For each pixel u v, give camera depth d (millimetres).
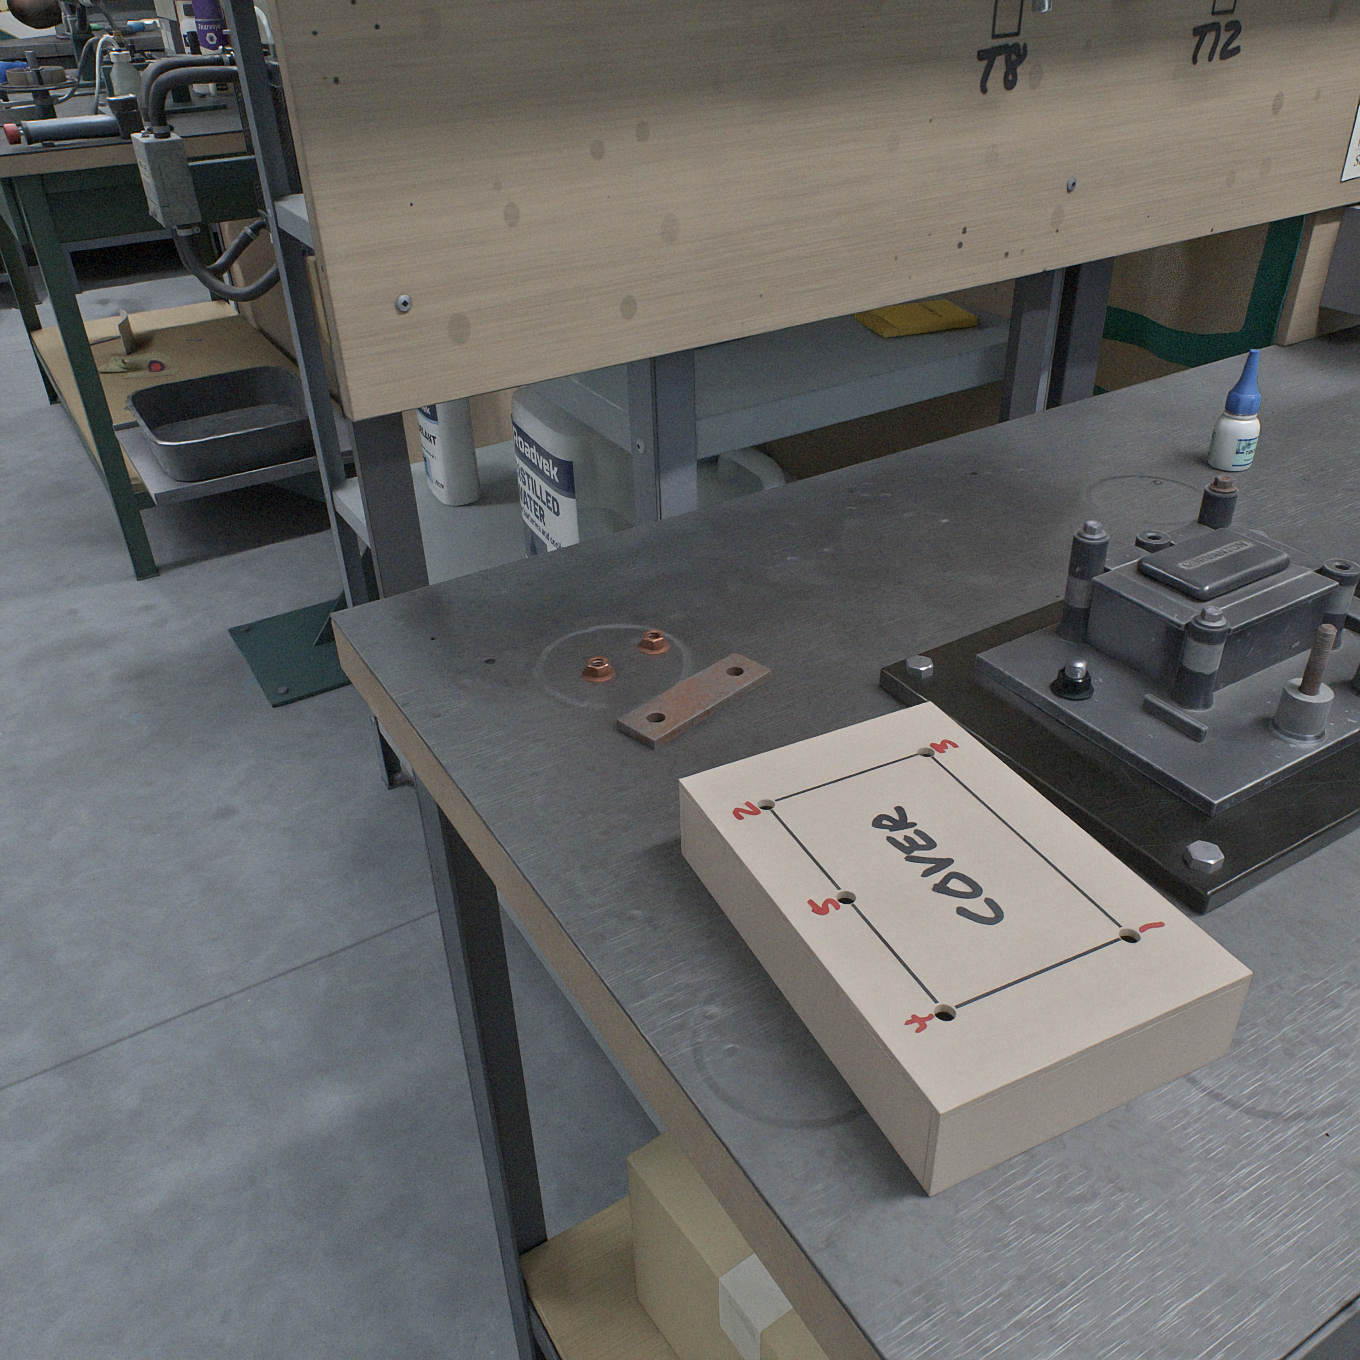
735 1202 422
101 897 1853
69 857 1934
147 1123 1503
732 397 894
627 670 672
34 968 1731
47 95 2388
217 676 2383
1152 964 422
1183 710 590
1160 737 571
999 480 876
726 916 507
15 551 2883
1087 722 583
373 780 2083
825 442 1369
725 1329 898
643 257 720
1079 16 809
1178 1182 397
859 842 480
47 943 1773
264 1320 1288
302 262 1634
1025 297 923
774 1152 411
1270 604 594
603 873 531
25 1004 1674
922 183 803
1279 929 492
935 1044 395
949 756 527
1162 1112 420
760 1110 425
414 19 597
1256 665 611
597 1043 1587
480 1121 989
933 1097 378
